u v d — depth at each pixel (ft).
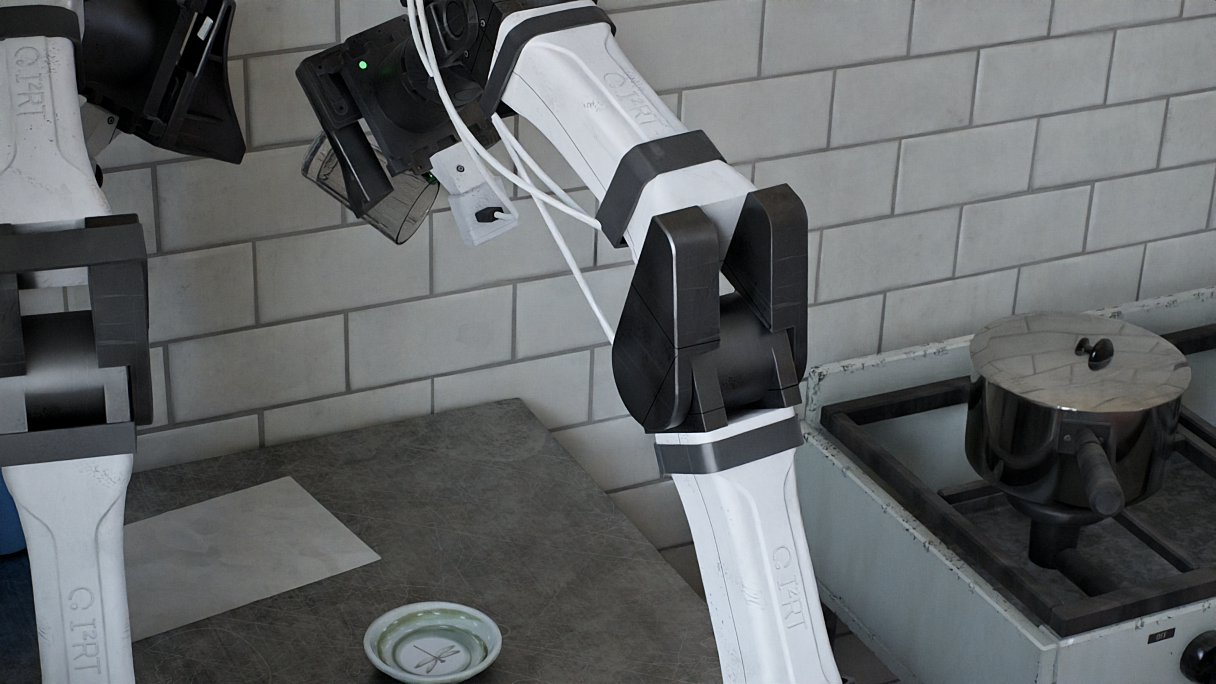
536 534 5.638
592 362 6.436
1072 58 6.727
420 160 4.739
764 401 4.023
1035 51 6.653
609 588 5.426
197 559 5.481
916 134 6.599
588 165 4.060
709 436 3.904
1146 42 6.831
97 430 3.678
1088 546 6.758
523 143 6.011
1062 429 5.865
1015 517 6.897
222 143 4.600
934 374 6.668
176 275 5.726
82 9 3.940
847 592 6.421
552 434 6.480
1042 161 6.853
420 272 6.045
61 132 3.675
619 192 3.952
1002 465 6.030
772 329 3.941
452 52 4.275
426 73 4.479
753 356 3.941
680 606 5.365
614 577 5.471
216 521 5.642
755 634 3.962
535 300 6.250
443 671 5.048
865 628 6.366
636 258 3.945
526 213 6.111
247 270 5.809
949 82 6.562
